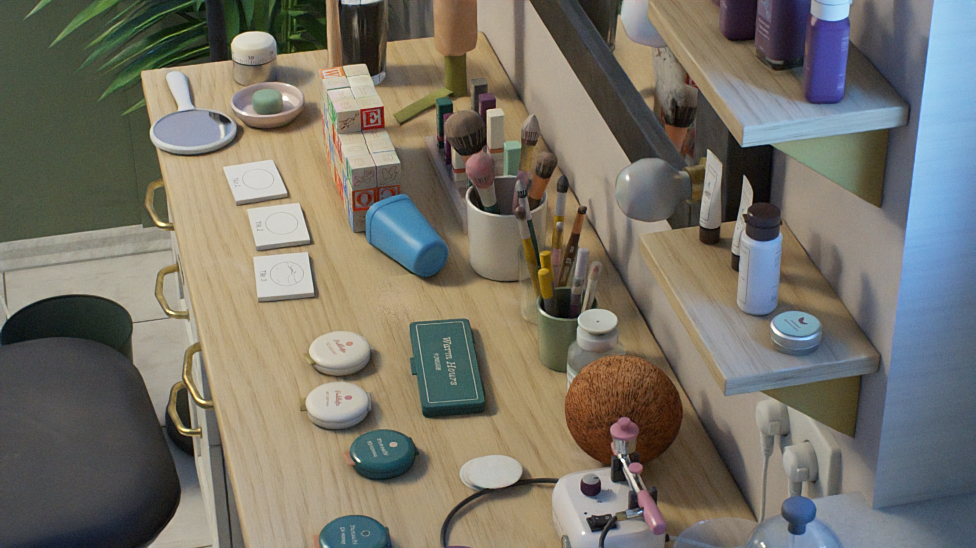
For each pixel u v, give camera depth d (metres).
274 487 2.059
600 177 2.426
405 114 2.717
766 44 1.553
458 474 2.074
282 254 2.423
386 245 2.401
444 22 2.701
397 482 2.064
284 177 2.593
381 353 2.258
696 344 1.678
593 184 2.463
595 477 1.949
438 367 2.211
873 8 1.563
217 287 2.376
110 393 2.345
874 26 1.565
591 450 2.041
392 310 2.330
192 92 2.794
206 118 2.709
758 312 1.685
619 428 1.940
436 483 2.062
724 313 1.694
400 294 2.358
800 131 1.505
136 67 3.421
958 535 1.678
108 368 2.387
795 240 1.790
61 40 3.661
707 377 2.115
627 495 1.951
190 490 3.291
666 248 1.781
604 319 2.113
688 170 1.864
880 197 1.594
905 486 1.704
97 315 3.305
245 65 2.787
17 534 2.139
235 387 2.207
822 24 1.484
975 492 1.725
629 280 2.362
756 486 2.004
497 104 2.755
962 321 1.622
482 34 2.938
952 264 1.588
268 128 2.704
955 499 1.717
